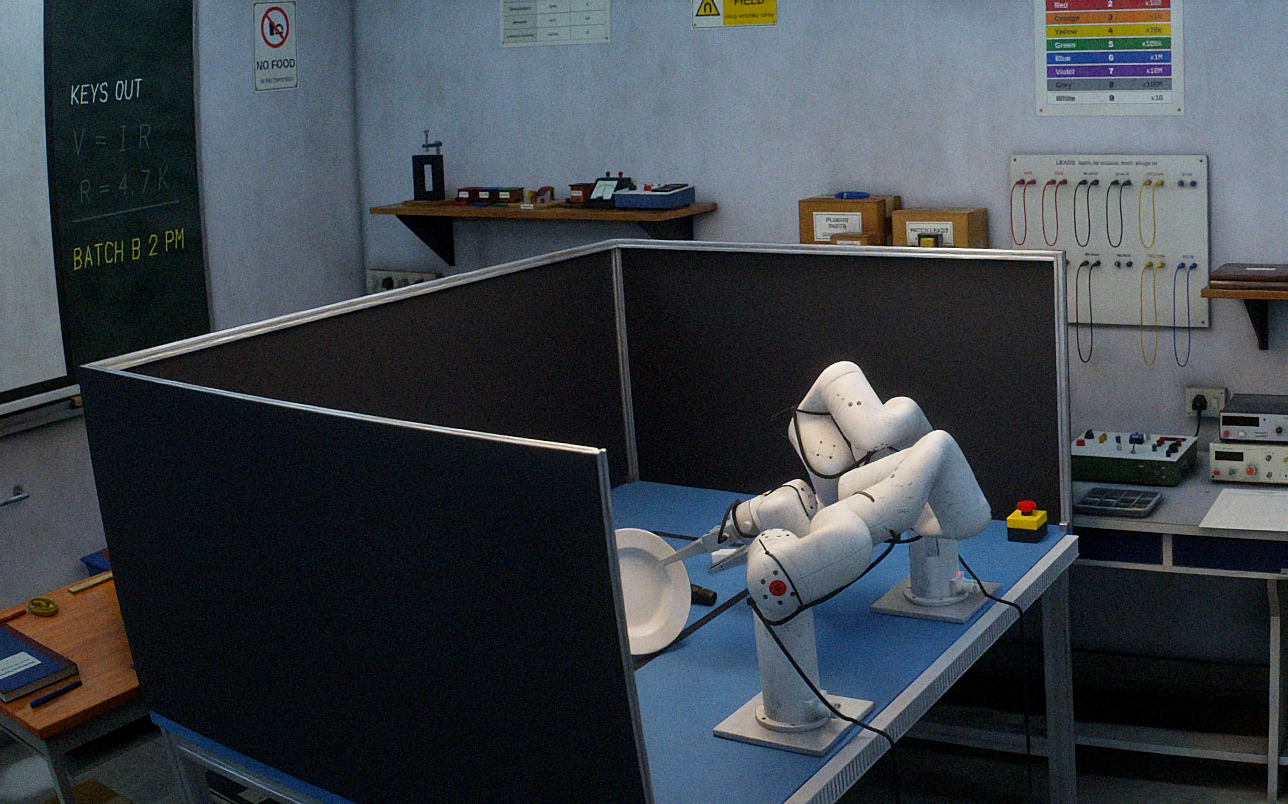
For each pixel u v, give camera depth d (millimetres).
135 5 3569
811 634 2210
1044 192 3930
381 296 2665
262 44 4152
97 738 1973
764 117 4156
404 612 1708
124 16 3527
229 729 1881
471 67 4446
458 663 1690
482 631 1669
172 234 3762
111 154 3503
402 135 4564
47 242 3147
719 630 2615
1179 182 3809
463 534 1657
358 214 4647
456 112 4482
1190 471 3707
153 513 1867
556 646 1635
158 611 1900
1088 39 3870
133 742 1997
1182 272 3851
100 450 1899
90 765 1872
